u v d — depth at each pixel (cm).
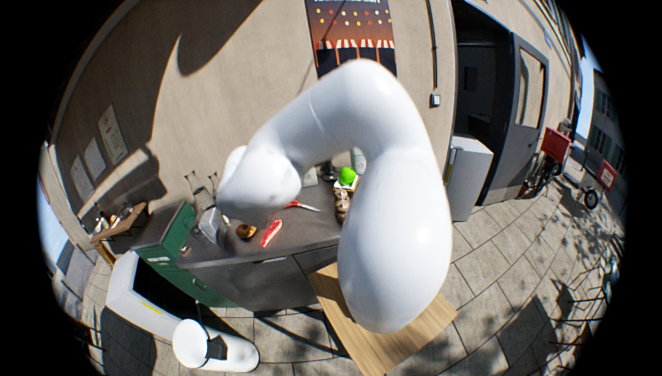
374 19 52.3
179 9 22.2
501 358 39.6
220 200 19.8
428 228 7.7
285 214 73.2
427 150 13.3
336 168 99.2
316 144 14.9
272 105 72.2
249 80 62.0
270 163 15.9
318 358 82.0
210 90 58.6
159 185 76.5
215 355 43.8
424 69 71.7
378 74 10.7
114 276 42.4
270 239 62.6
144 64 32.2
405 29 56.2
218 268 62.8
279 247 59.1
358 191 12.2
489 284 94.4
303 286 84.4
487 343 56.9
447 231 8.3
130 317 37.8
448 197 141.8
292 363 78.8
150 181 72.4
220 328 97.0
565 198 115.0
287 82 67.2
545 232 100.3
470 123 161.7
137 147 56.9
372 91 10.8
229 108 67.1
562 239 76.9
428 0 41.5
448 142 105.1
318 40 56.9
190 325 52.5
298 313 112.3
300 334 97.9
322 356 83.1
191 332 49.2
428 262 7.2
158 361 45.0
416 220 7.9
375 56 65.4
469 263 117.3
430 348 73.3
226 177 22.4
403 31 57.0
